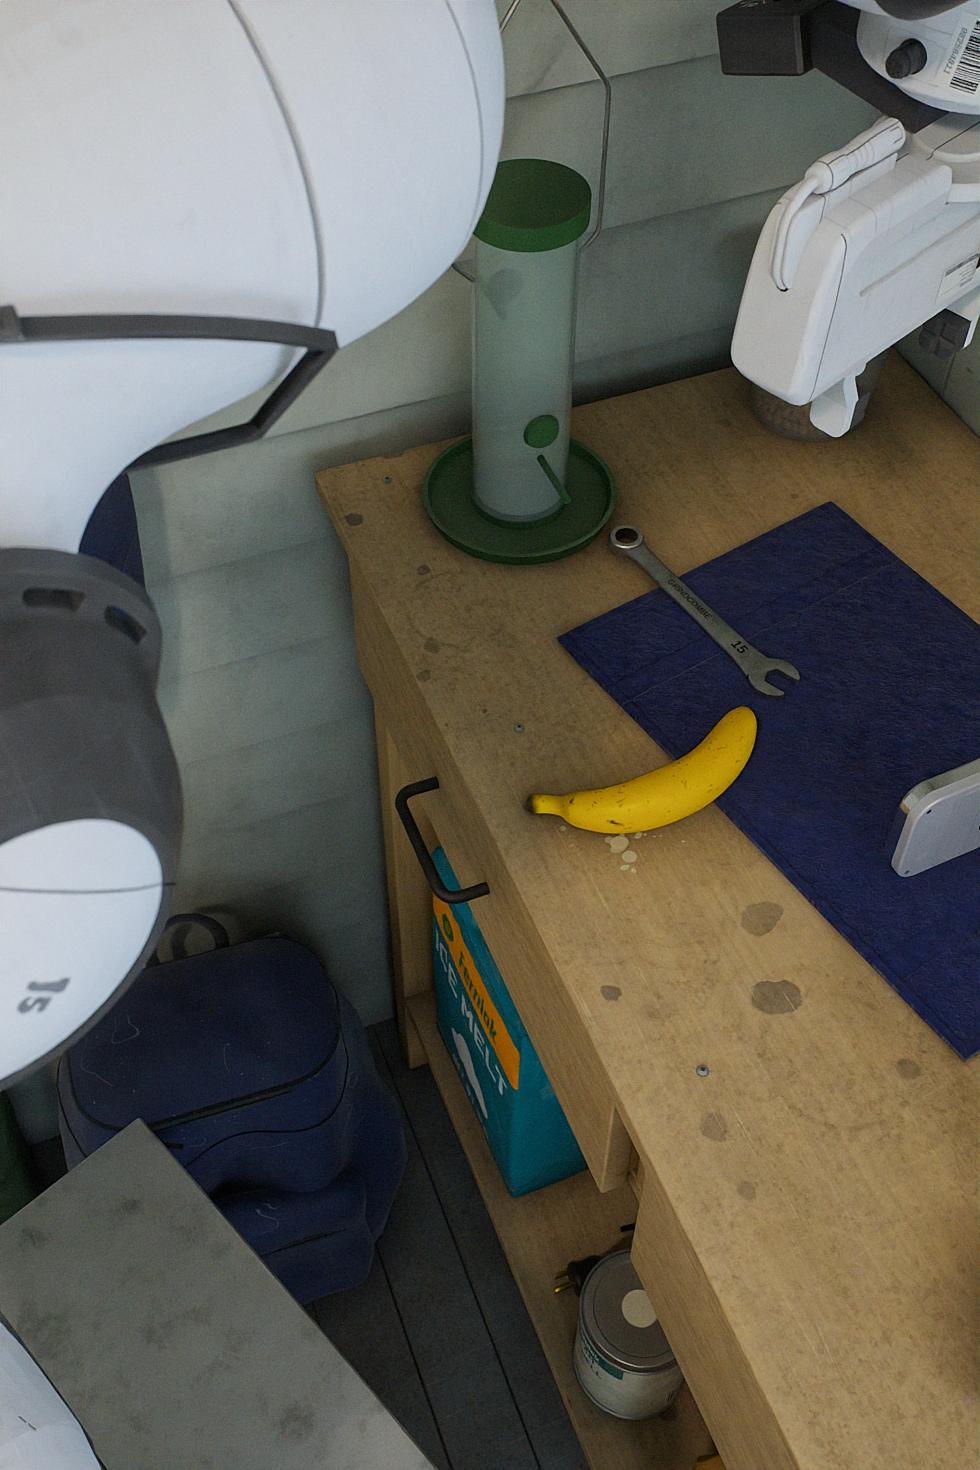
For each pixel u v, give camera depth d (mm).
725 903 940
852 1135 844
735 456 1211
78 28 284
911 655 1069
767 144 1178
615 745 1020
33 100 279
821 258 558
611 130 1121
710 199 1190
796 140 1185
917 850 924
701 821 980
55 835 290
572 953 916
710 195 1188
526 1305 1527
